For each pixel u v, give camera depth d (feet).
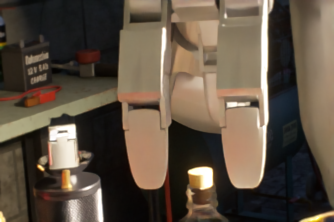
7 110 6.308
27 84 6.964
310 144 2.637
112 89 6.813
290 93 10.272
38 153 8.313
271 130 9.669
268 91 10.026
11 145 8.209
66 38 8.753
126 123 1.601
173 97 2.295
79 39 8.920
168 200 7.290
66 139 1.648
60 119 1.747
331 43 2.485
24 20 8.243
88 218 1.706
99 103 6.688
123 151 9.655
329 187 2.626
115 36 9.406
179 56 2.146
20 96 6.719
